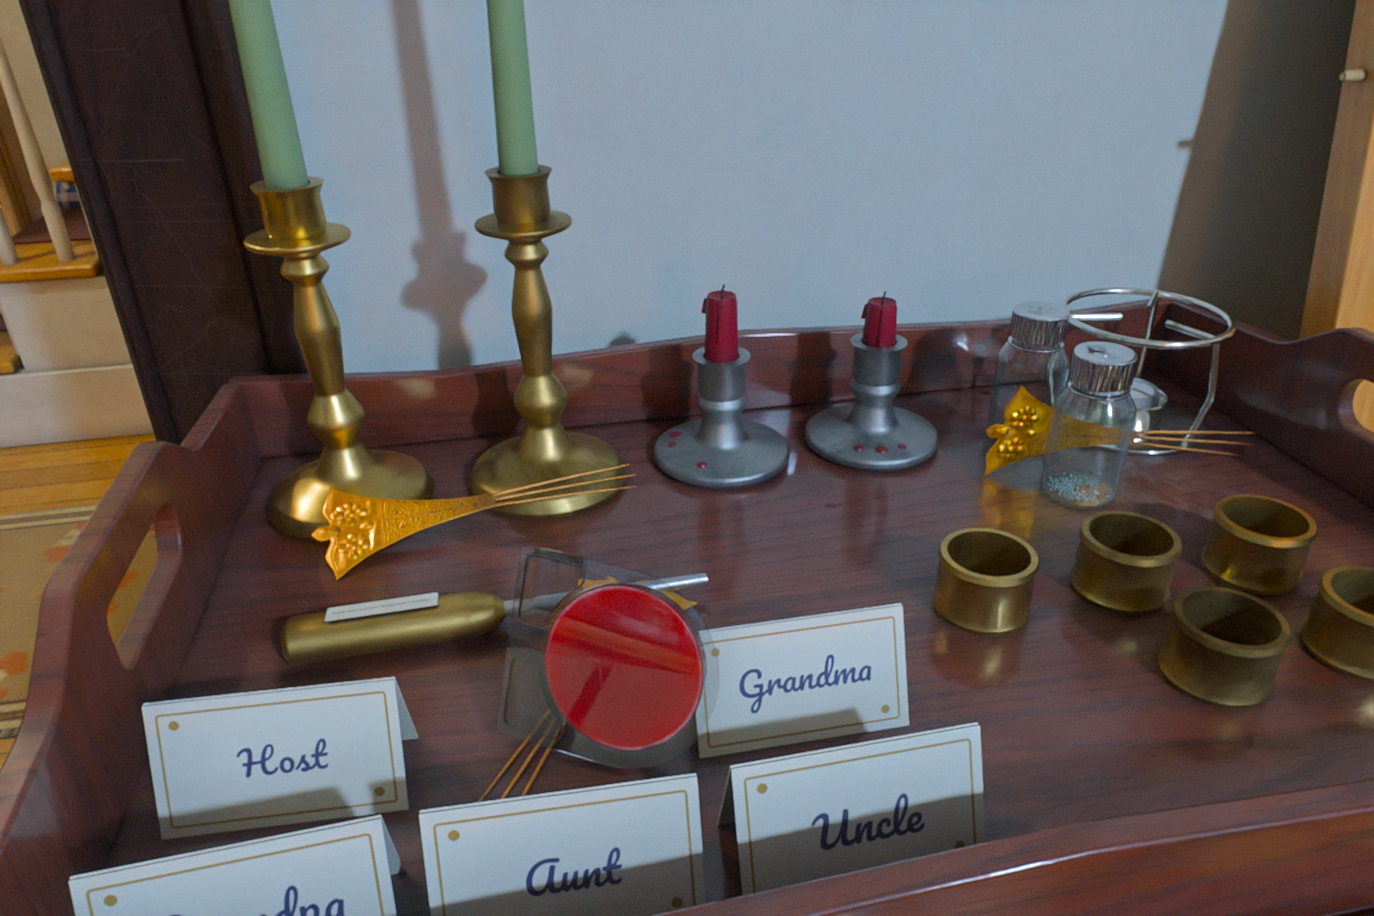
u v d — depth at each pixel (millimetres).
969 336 690
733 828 367
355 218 628
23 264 2075
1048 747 400
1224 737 404
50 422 2198
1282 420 617
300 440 628
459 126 614
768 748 402
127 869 296
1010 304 753
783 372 674
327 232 502
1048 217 724
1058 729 409
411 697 432
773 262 698
